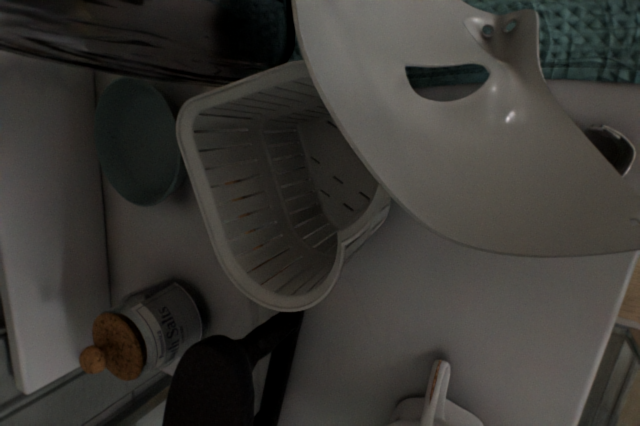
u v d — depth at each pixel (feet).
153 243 1.191
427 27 0.572
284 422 1.106
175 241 1.143
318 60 0.321
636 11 0.570
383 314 0.882
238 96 0.568
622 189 0.470
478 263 0.761
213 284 1.111
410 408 0.856
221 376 0.703
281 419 1.109
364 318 0.907
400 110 0.494
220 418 0.730
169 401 0.793
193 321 1.082
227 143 0.693
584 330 0.701
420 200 0.409
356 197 0.837
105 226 1.285
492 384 0.802
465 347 0.811
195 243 1.107
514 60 0.605
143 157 1.093
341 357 0.963
